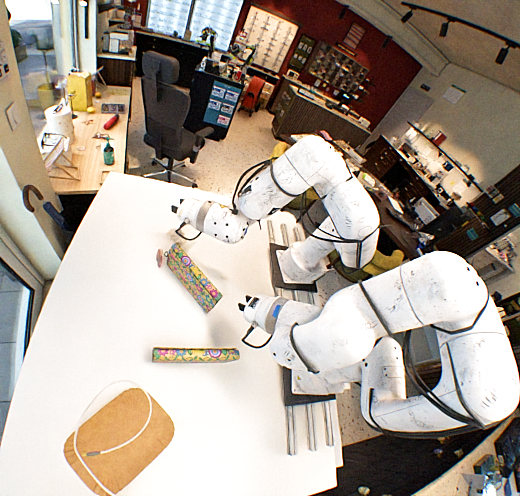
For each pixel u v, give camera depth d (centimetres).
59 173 113.1
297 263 64.8
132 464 32.9
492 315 15.0
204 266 66.2
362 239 34.2
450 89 266.5
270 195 36.8
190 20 307.2
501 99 182.5
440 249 284.9
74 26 138.8
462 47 182.7
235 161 277.7
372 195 173.5
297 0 276.6
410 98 360.3
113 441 34.6
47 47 164.5
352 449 101.4
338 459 42.9
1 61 41.6
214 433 41.2
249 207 39.2
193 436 39.7
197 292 55.2
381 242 250.4
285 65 382.7
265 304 39.7
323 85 406.3
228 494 33.8
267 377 52.2
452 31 166.6
